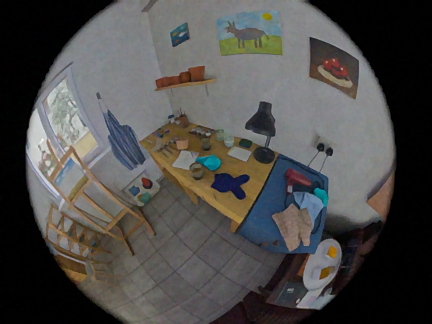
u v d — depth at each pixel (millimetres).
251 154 785
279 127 637
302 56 255
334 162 437
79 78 305
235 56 490
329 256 263
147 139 1182
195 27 418
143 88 953
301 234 331
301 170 610
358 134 218
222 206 550
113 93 715
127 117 966
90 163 762
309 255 415
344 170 383
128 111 946
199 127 1142
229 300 480
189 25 414
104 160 901
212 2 188
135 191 1317
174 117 1324
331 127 365
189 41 543
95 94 555
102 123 753
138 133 1157
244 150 807
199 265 835
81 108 493
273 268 669
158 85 957
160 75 1018
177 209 1354
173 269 795
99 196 918
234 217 499
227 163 756
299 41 199
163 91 1163
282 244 431
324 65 193
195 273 765
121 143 1020
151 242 1030
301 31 141
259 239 637
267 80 490
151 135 1235
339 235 517
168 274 742
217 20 312
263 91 555
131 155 1172
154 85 1034
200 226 1169
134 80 822
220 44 457
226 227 1124
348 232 348
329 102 303
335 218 552
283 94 483
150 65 854
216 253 922
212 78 713
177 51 669
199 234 1100
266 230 421
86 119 590
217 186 636
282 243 421
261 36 295
